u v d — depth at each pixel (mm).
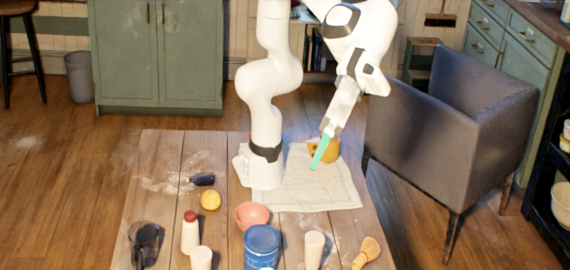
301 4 4728
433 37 4563
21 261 2782
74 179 3357
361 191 1996
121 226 1748
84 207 3154
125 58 3791
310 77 4648
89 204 3179
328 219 1854
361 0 4788
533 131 3311
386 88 1178
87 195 3243
